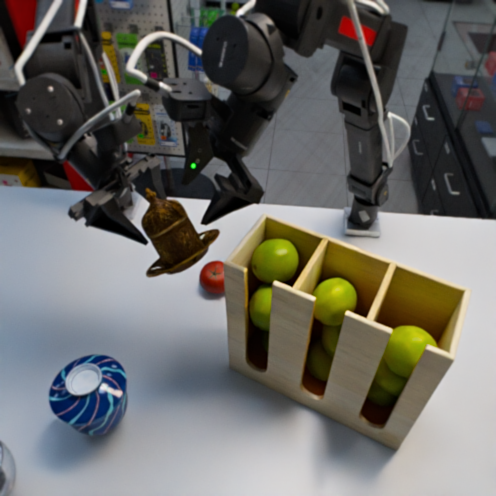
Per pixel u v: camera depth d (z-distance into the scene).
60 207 1.032
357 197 0.961
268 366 0.694
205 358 0.774
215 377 0.750
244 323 0.645
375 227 0.996
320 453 0.670
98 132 0.525
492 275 0.933
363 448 0.677
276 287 0.554
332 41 0.518
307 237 0.627
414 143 2.294
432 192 2.028
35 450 0.658
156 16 1.539
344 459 0.665
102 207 0.555
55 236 0.966
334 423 0.703
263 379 0.730
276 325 0.609
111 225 0.602
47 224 0.991
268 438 0.683
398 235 1.007
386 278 0.566
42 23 0.563
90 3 0.719
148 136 1.783
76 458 0.653
